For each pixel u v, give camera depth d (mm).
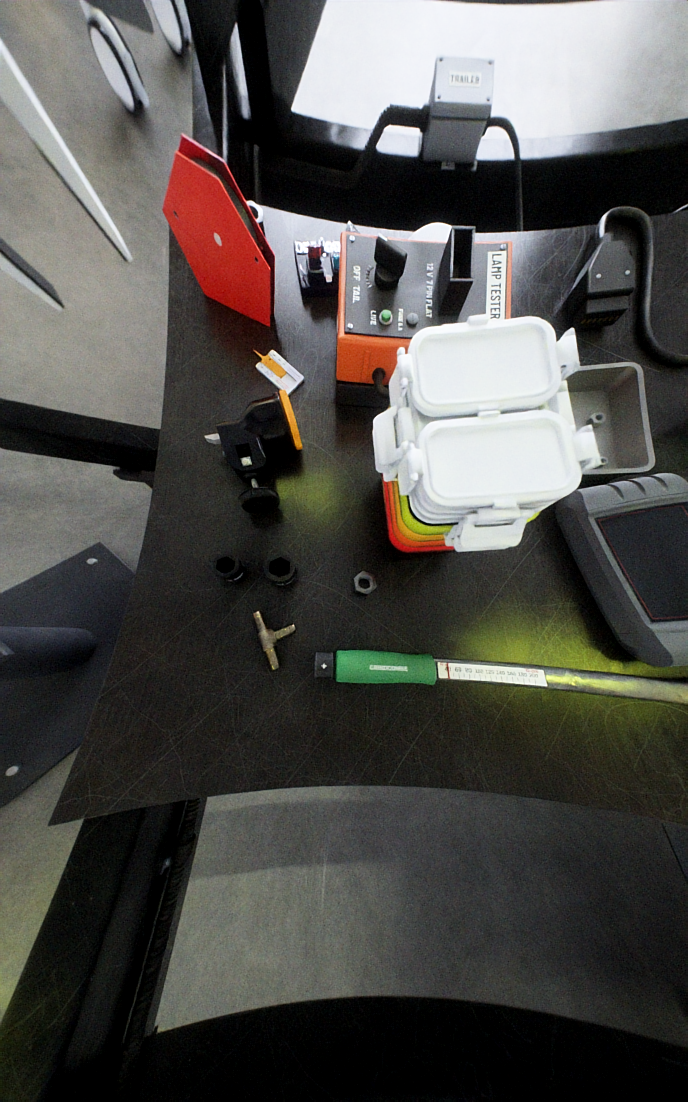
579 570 409
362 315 376
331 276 476
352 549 392
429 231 485
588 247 544
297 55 718
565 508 408
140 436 566
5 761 795
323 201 784
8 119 1256
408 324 378
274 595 366
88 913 305
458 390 254
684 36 1585
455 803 844
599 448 456
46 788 796
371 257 395
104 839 315
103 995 325
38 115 173
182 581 363
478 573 397
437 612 378
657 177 808
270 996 745
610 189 807
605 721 361
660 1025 801
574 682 346
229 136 577
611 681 351
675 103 1526
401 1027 440
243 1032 435
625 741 358
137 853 327
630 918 832
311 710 335
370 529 402
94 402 1059
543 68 1539
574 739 353
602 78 1541
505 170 762
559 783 341
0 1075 289
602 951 814
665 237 551
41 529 943
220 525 386
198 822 469
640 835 873
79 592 893
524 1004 780
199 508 389
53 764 796
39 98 1287
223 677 338
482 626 378
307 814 809
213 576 367
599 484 445
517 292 521
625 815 880
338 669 316
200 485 398
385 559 392
